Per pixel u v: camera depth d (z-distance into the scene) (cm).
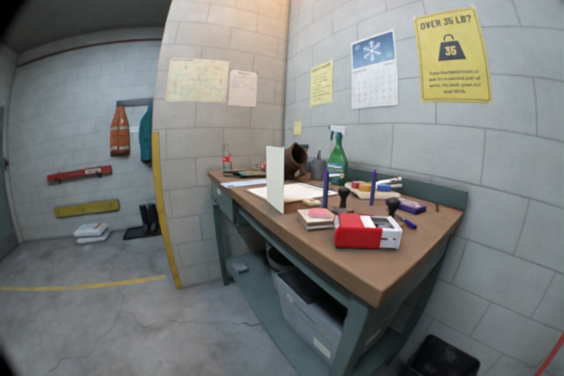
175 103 105.1
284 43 135.0
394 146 78.6
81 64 119.7
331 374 33.9
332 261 28.8
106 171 181.2
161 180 111.4
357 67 86.7
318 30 104.4
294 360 64.9
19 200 87.4
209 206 134.6
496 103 38.5
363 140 92.7
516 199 37.3
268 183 55.0
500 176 42.1
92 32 110.4
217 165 131.9
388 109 77.8
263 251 158.3
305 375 57.5
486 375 33.4
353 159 99.8
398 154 77.5
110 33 130.4
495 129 41.2
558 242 22.1
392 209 38.1
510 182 39.0
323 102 112.6
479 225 49.9
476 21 32.6
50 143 119.1
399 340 70.3
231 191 73.5
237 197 67.2
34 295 49.1
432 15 46.3
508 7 18.5
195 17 91.8
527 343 23.2
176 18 84.6
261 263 140.7
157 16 148.1
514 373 22.1
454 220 44.3
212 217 137.4
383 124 81.5
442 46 48.8
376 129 85.2
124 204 209.9
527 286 30.6
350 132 99.0
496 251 43.6
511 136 36.5
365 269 25.9
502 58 30.8
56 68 92.2
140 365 58.3
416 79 63.0
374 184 56.2
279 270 99.4
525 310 28.9
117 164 194.6
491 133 42.8
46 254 101.7
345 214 37.1
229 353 84.2
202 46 102.8
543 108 23.4
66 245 135.3
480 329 43.7
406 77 66.6
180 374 62.9
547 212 26.8
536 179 30.3
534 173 30.7
